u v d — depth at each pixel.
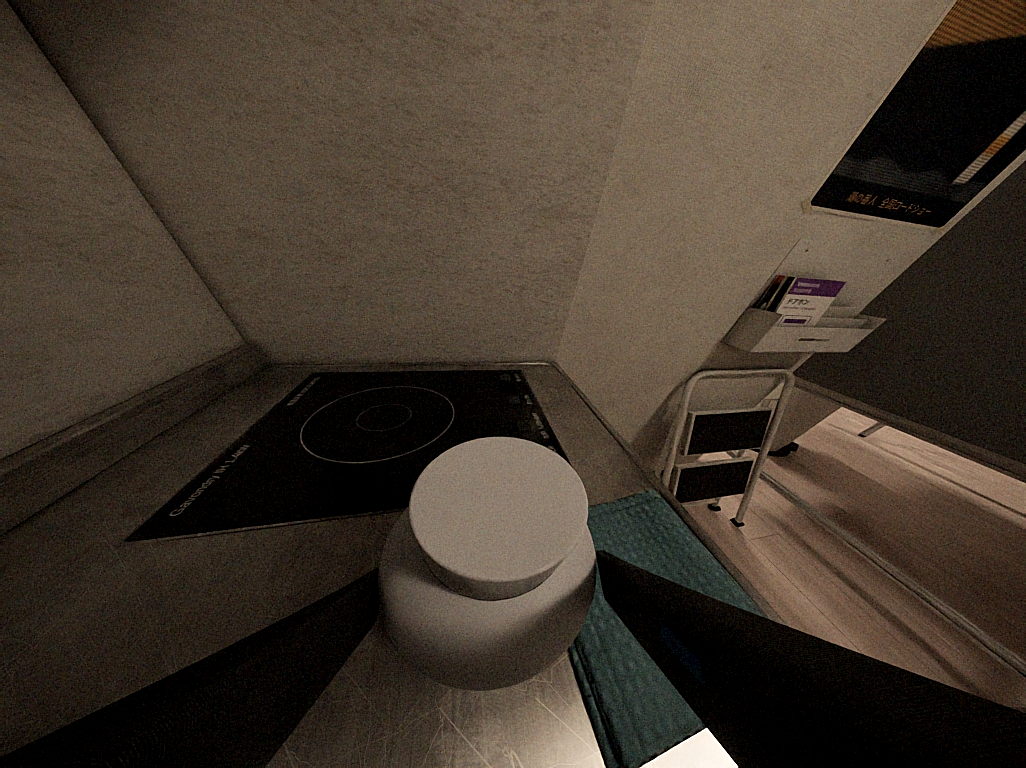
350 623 0.061
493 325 0.519
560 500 0.059
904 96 0.386
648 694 0.147
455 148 0.333
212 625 0.162
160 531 0.206
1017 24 0.353
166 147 0.290
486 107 0.313
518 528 0.052
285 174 0.321
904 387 0.699
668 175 0.401
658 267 0.504
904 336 0.697
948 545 1.024
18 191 0.220
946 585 0.884
